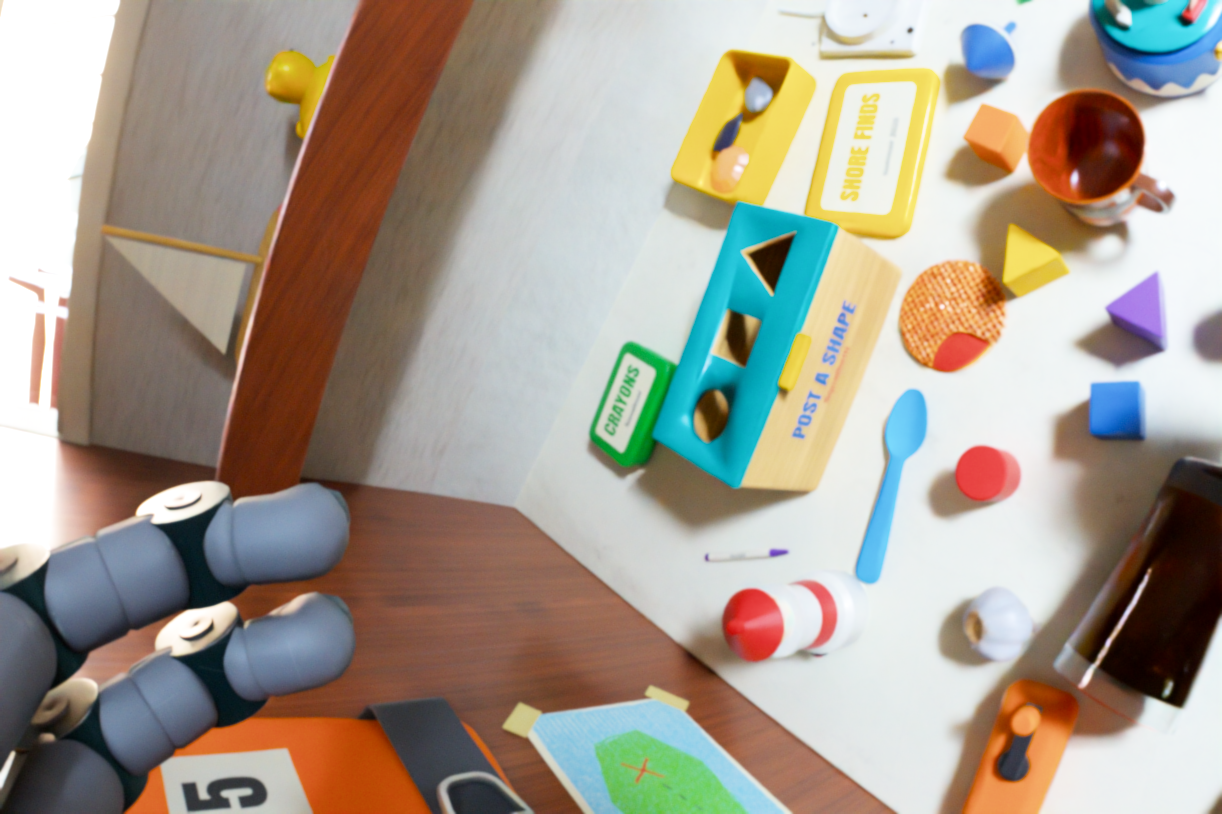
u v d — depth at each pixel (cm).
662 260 72.6
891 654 48.0
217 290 51.6
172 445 66.7
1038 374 41.9
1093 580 37.4
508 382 79.6
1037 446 41.6
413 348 73.1
